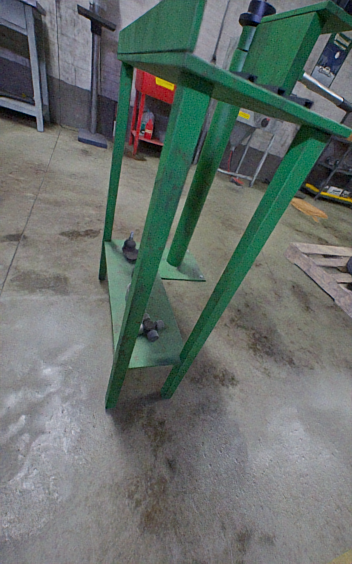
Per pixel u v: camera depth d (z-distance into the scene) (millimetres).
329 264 1708
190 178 2889
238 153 3905
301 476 685
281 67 629
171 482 584
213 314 488
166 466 605
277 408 825
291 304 1371
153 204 300
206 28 2836
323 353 1123
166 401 729
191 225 1142
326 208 4066
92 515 507
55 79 2777
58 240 1182
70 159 2137
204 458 643
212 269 1406
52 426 598
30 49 2137
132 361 571
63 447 574
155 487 568
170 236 1568
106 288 1025
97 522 502
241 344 1009
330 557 578
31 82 2747
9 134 2142
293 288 1526
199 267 1380
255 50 729
